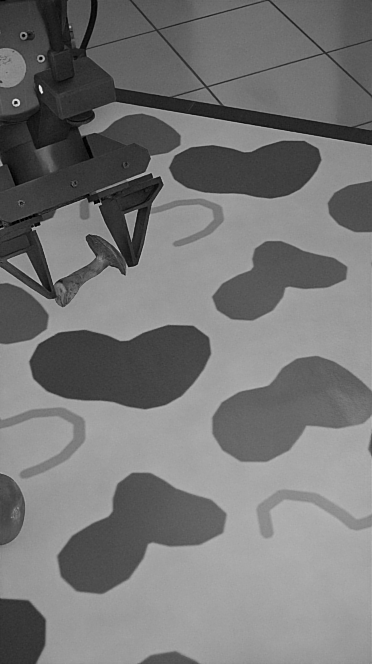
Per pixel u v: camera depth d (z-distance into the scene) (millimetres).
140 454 876
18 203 733
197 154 1164
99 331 980
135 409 911
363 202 1087
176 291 1012
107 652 753
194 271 1030
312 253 1037
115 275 1033
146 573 796
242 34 2767
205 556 803
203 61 2686
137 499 845
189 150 1170
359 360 934
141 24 2837
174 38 2775
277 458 864
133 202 806
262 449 871
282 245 1048
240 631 758
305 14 2817
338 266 1021
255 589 781
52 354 964
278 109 2515
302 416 893
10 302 1016
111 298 1011
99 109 1238
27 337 981
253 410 901
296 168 1134
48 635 766
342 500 831
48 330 986
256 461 863
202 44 2745
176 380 931
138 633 762
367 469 850
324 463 857
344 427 882
